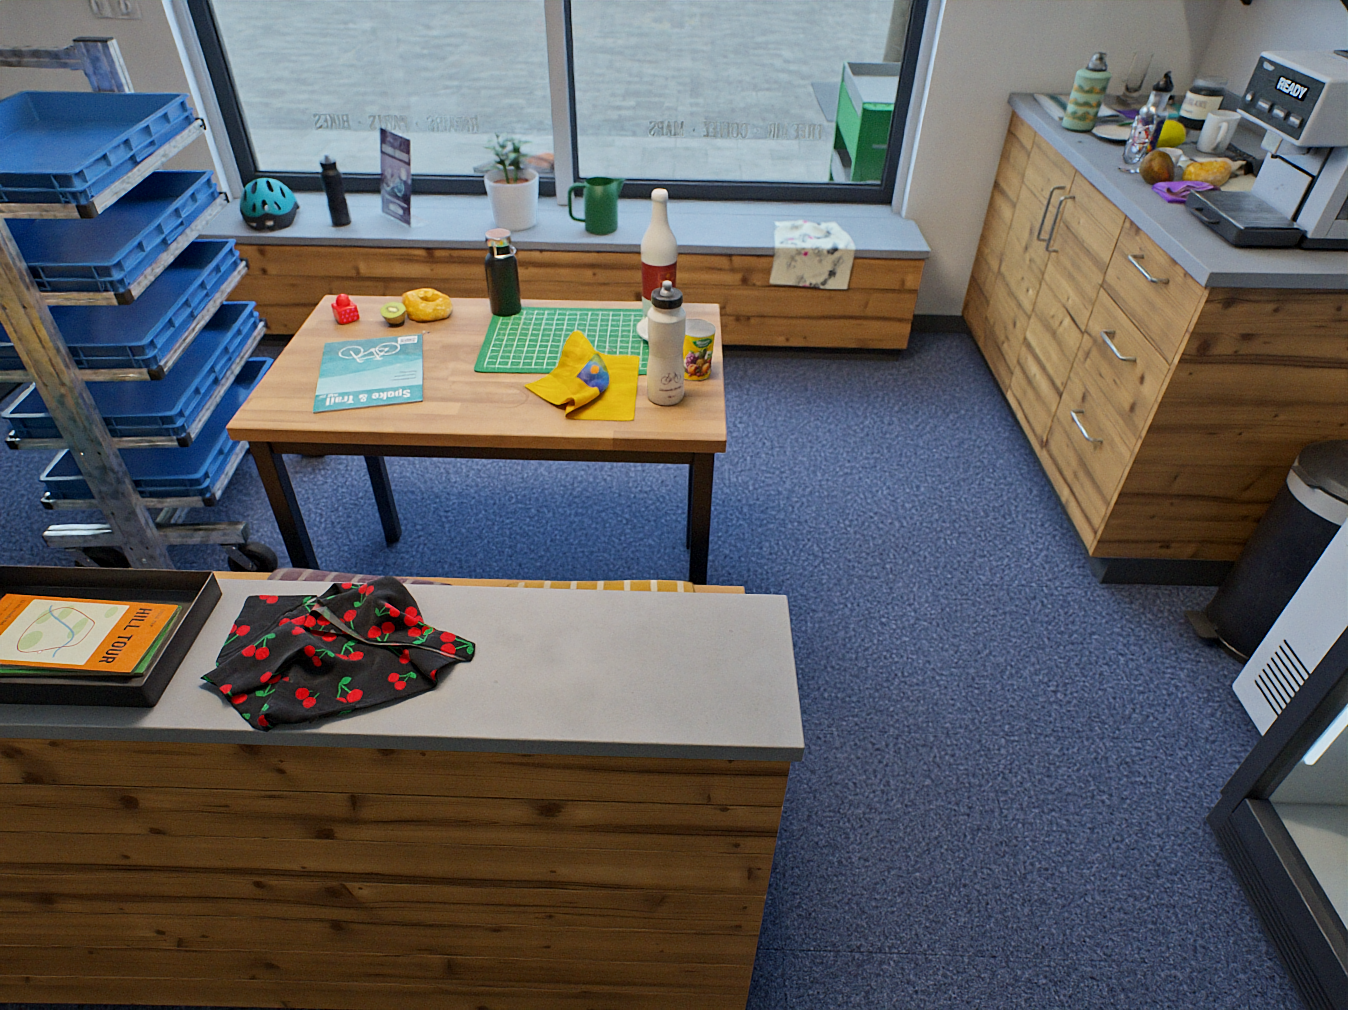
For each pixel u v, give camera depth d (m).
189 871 1.203
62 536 2.199
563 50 2.941
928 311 3.459
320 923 1.295
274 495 1.743
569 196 2.988
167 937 1.338
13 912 1.294
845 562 2.434
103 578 1.123
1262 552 2.041
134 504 2.104
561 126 3.099
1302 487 1.917
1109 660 2.163
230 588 1.143
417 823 1.106
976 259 3.271
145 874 1.211
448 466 2.762
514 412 1.666
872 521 2.575
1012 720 2.016
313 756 1.017
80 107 2.108
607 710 0.998
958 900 1.680
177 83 2.991
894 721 2.010
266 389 1.720
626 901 1.225
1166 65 2.874
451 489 2.669
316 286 3.150
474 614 1.113
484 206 3.262
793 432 2.937
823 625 2.245
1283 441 2.065
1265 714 1.950
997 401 3.110
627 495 2.657
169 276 2.302
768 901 1.674
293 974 1.415
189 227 2.076
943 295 3.414
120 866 1.198
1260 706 1.966
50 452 2.792
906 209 3.200
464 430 1.616
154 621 1.074
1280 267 1.806
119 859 1.186
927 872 1.723
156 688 0.993
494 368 1.789
